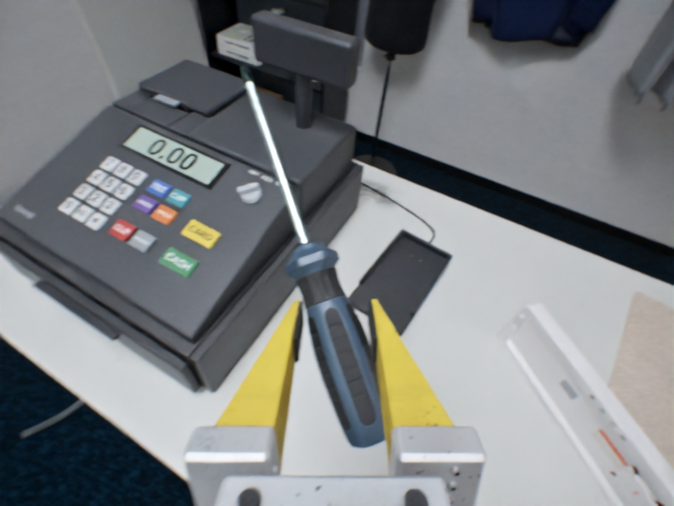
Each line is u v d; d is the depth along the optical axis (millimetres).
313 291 191
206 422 429
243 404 132
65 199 461
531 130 1881
